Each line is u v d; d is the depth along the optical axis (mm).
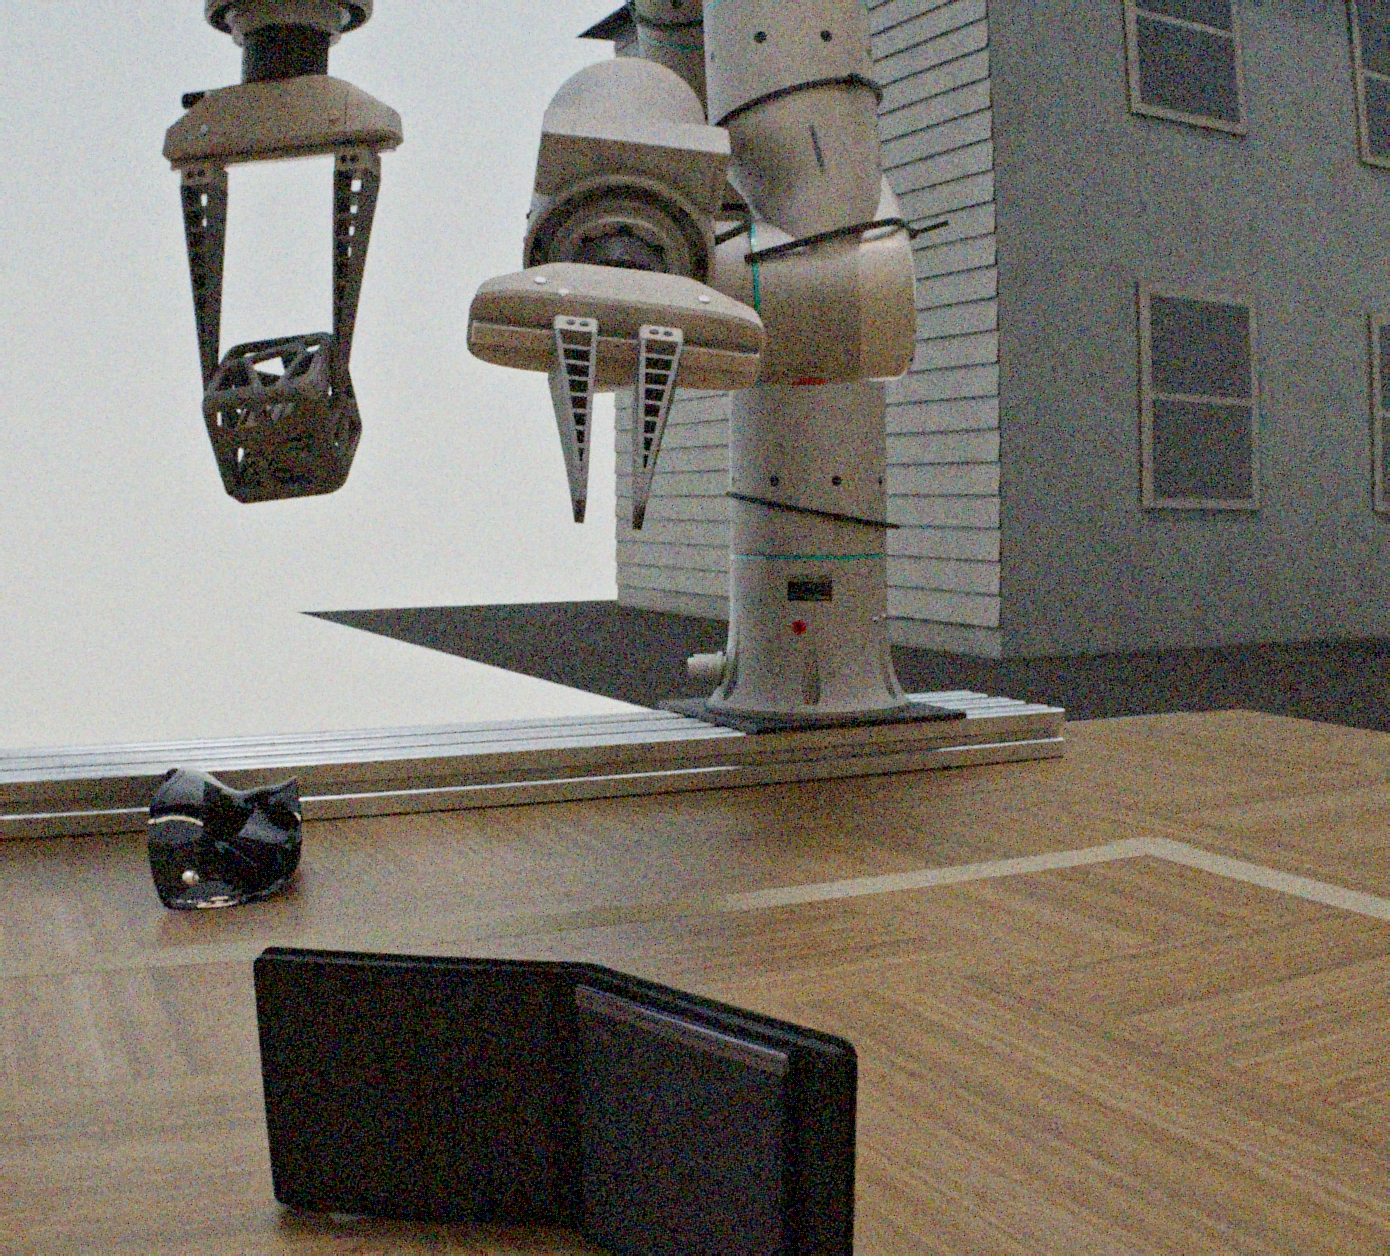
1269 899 867
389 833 1082
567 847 1040
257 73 854
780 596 1293
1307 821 1076
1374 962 733
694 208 821
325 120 854
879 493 1311
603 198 819
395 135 867
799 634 1290
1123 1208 482
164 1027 662
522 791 1182
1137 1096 581
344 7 867
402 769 1144
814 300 945
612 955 790
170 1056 626
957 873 955
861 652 1301
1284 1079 587
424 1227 478
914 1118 570
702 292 782
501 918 861
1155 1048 633
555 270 777
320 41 866
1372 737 1450
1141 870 949
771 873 964
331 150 872
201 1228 467
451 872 968
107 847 1021
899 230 959
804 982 743
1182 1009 682
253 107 857
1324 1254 436
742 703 1303
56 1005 684
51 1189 486
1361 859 953
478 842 1055
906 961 774
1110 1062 620
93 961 756
